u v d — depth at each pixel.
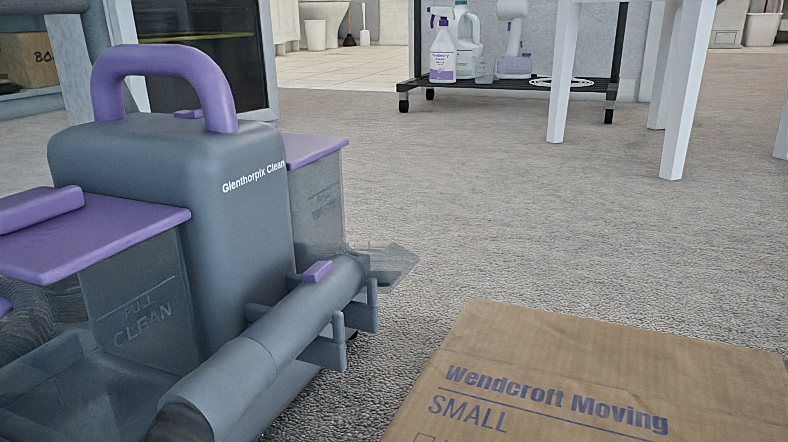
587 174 1.204
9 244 0.319
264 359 0.336
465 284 0.743
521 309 0.590
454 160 1.336
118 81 0.439
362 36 5.222
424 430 0.425
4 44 2.045
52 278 0.286
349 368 0.576
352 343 0.619
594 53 2.052
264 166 0.424
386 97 2.284
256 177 0.416
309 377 0.526
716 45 4.129
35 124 1.893
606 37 2.018
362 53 4.463
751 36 4.182
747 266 0.775
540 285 0.736
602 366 0.494
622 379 0.477
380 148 1.466
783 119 1.265
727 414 0.435
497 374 0.487
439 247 0.859
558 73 1.411
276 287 0.461
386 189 1.136
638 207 1.005
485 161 1.322
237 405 0.311
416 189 1.132
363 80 2.824
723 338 0.612
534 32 2.106
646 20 1.951
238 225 0.405
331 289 0.411
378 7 5.190
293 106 2.125
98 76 0.432
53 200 0.355
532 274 0.766
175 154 0.374
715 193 1.068
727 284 0.727
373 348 0.609
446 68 1.851
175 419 0.287
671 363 0.496
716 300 0.689
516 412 0.442
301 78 2.963
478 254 0.831
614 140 1.492
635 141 1.476
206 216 0.383
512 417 0.437
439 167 1.282
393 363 0.582
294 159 0.485
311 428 0.495
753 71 2.823
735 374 0.480
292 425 0.499
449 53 1.831
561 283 0.740
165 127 0.419
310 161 0.501
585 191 1.097
